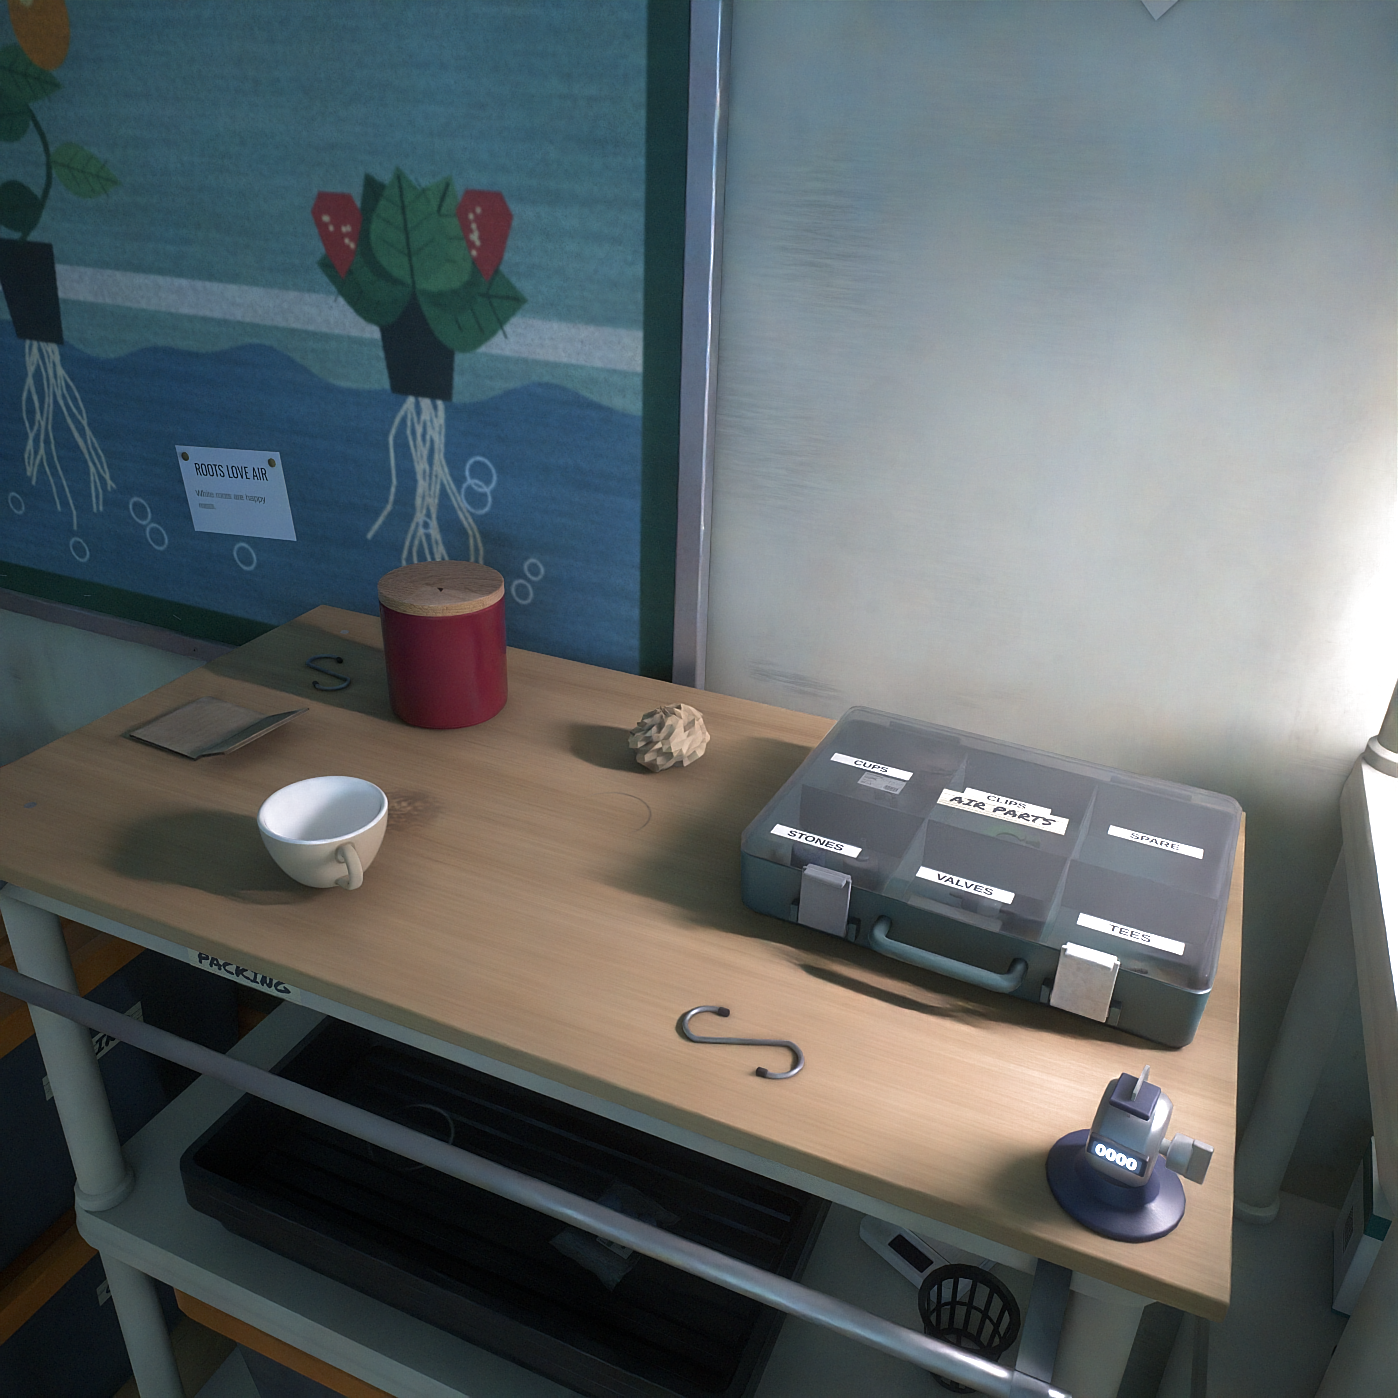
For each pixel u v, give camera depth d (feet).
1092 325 3.024
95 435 4.538
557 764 3.303
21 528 4.931
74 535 4.818
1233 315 2.888
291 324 3.960
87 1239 3.620
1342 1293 3.194
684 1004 2.446
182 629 4.789
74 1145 3.490
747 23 3.059
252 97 3.670
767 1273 2.117
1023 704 3.520
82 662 5.206
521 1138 3.754
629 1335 3.179
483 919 2.673
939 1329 3.315
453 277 3.645
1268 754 3.290
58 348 4.430
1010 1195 2.045
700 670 3.868
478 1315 3.051
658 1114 2.227
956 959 2.516
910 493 3.395
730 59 3.111
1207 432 3.018
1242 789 3.360
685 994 2.474
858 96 3.024
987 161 2.966
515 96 3.334
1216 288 2.879
